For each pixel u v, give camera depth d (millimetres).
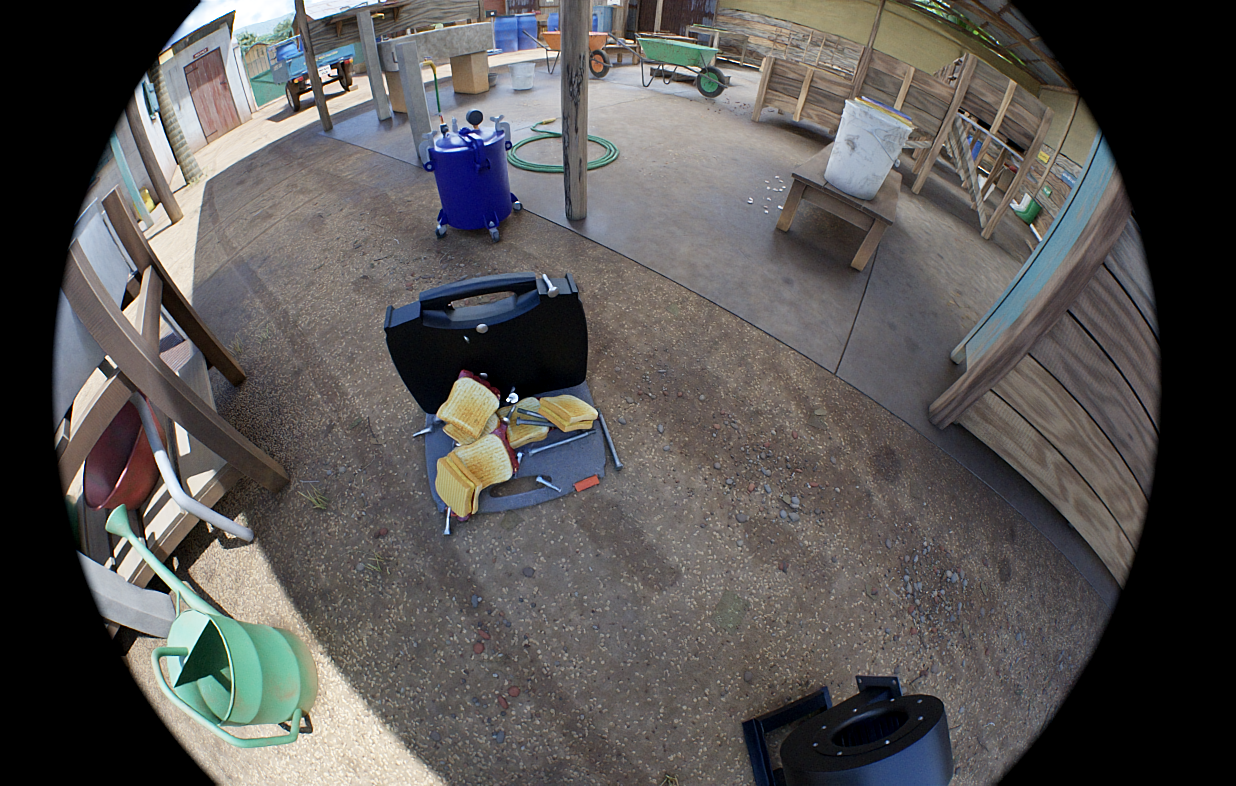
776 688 593
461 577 711
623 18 7158
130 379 342
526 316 753
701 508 830
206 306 1192
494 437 804
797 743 388
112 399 317
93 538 371
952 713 482
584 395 1005
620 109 2784
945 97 1741
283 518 730
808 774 292
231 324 1122
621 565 749
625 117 2620
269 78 5244
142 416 457
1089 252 389
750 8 5566
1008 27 1683
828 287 1375
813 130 3103
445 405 774
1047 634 524
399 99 2772
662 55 3152
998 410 810
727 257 1435
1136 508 400
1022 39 1630
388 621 636
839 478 883
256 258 1400
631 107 2853
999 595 647
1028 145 1430
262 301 1203
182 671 297
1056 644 489
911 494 852
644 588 722
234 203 1889
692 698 589
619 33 7619
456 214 1334
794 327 1211
